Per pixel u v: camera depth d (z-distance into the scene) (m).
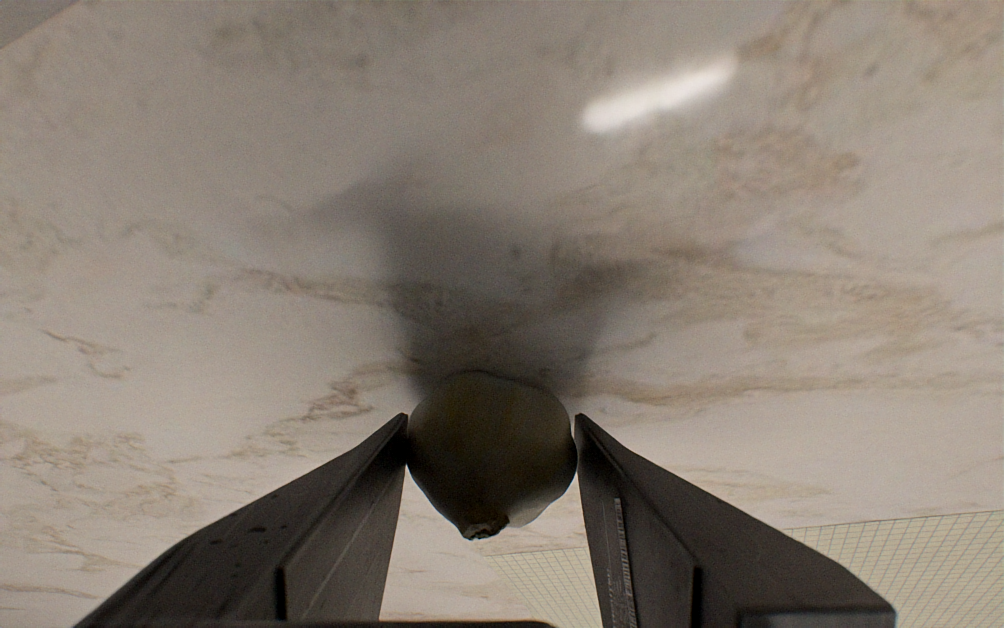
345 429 0.145
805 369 0.115
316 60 0.075
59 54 0.077
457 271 0.102
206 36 0.074
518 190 0.088
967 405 0.120
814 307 0.102
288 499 0.076
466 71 0.075
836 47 0.069
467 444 0.103
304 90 0.078
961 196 0.083
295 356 0.124
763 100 0.075
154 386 0.137
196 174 0.090
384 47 0.073
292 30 0.073
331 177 0.089
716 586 0.056
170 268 0.106
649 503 0.076
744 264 0.096
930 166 0.080
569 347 0.115
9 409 0.150
